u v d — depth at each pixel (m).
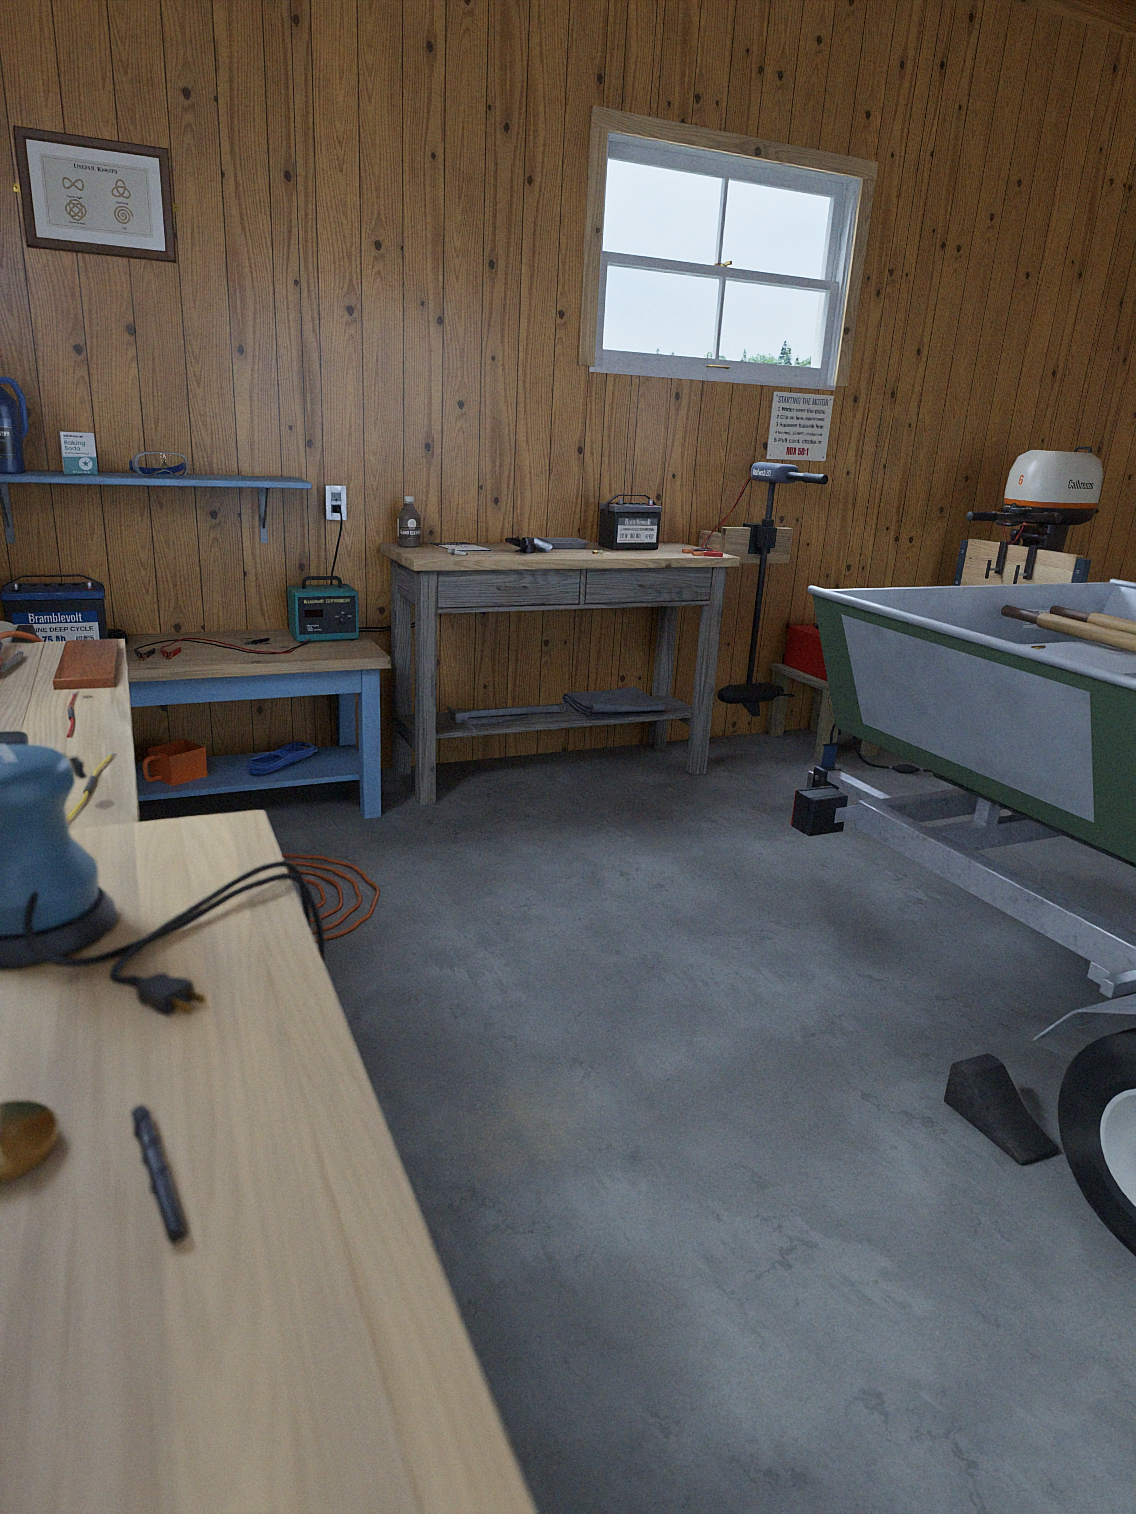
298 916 0.787
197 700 2.921
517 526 3.645
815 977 2.440
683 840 3.217
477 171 3.200
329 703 3.567
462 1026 2.170
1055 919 1.978
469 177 3.196
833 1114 1.948
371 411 3.303
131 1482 0.368
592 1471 1.259
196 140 2.863
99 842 0.901
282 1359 0.419
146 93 2.780
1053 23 3.890
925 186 3.889
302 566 3.373
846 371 3.994
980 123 3.899
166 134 2.829
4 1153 0.508
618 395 3.643
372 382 3.275
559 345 3.493
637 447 3.741
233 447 3.165
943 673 2.172
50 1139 0.522
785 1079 2.047
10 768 0.682
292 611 3.218
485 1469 0.379
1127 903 2.930
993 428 4.420
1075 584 2.880
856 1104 1.981
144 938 0.724
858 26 3.568
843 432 4.099
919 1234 1.664
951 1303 1.533
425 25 3.008
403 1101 1.922
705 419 3.820
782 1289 1.543
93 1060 0.603
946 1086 2.051
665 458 3.803
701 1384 1.382
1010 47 3.846
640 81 3.319
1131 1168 1.650
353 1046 0.629
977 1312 1.520
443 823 3.254
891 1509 1.233
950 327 4.151
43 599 2.763
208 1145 0.538
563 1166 1.775
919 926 2.725
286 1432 0.389
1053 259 4.257
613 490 3.757
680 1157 1.812
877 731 2.528
